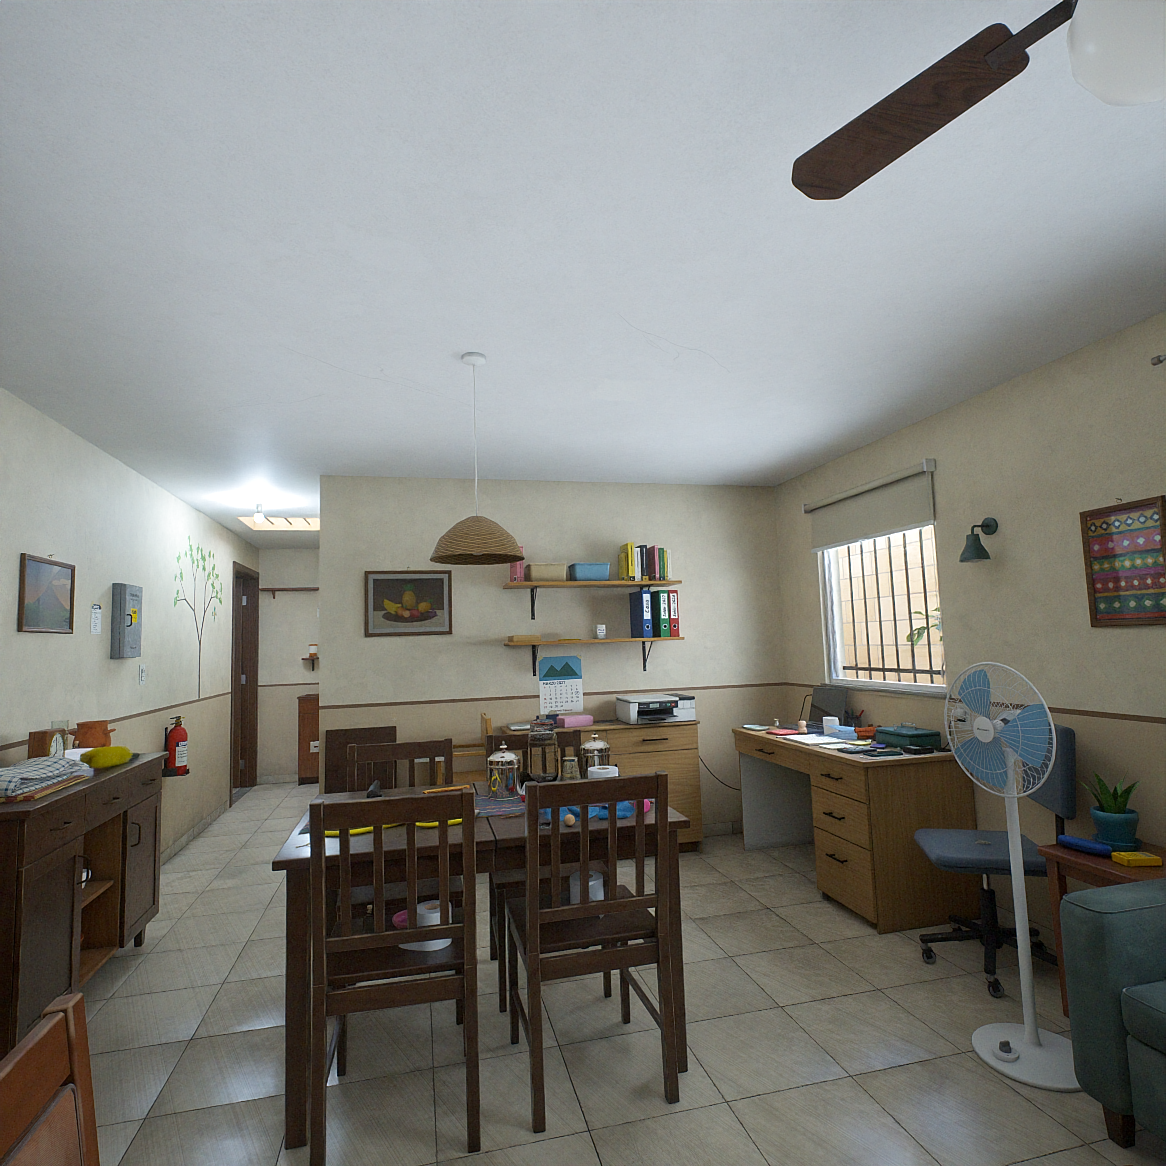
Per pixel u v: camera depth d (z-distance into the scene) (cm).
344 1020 209.5
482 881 376.0
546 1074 205.8
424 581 419.2
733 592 468.5
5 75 123.6
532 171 153.2
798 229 178.4
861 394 303.2
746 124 141.2
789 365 268.0
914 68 128.5
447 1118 188.1
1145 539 237.1
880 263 196.1
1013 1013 230.3
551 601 437.8
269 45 119.2
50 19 113.0
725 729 457.4
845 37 121.4
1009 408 292.0
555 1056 214.6
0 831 206.3
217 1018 243.6
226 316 214.5
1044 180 162.0
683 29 118.7
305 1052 181.0
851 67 127.9
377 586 412.4
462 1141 179.2
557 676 434.0
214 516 525.3
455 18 115.2
